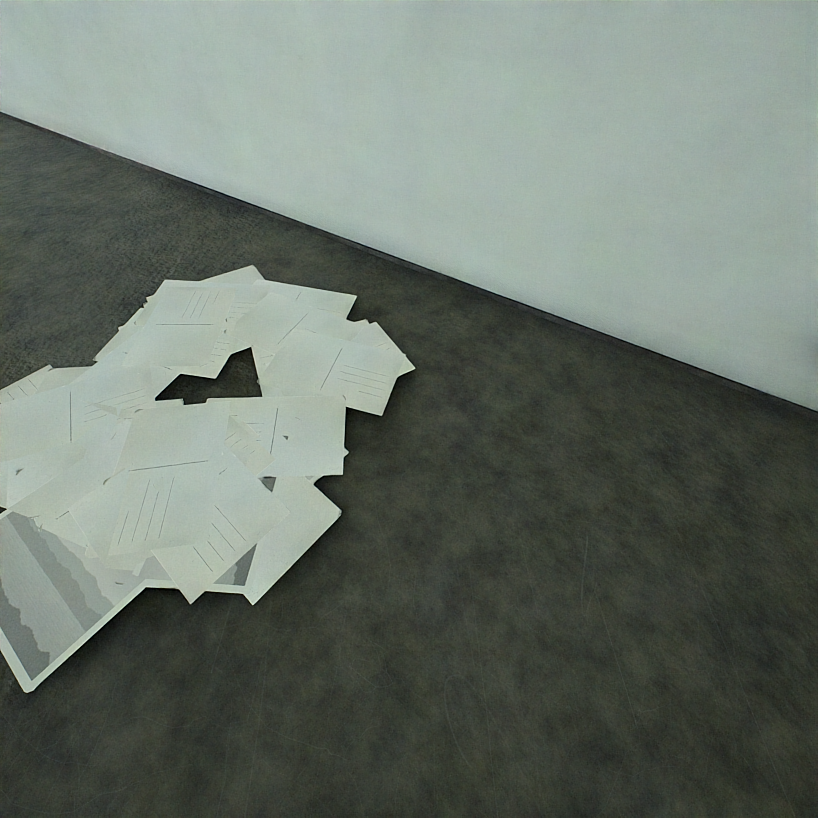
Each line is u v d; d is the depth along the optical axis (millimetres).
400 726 236
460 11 323
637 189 345
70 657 250
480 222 444
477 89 355
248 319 447
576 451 367
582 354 452
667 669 261
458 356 441
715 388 427
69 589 264
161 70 530
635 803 219
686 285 379
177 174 672
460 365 432
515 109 351
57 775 216
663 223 353
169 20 470
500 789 221
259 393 394
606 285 419
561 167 364
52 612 255
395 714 239
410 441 366
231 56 461
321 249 570
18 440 335
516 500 333
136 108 609
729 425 395
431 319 480
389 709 241
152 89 563
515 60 326
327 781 219
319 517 304
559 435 378
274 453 338
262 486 318
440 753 229
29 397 364
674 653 267
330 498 326
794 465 368
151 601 272
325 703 241
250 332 434
